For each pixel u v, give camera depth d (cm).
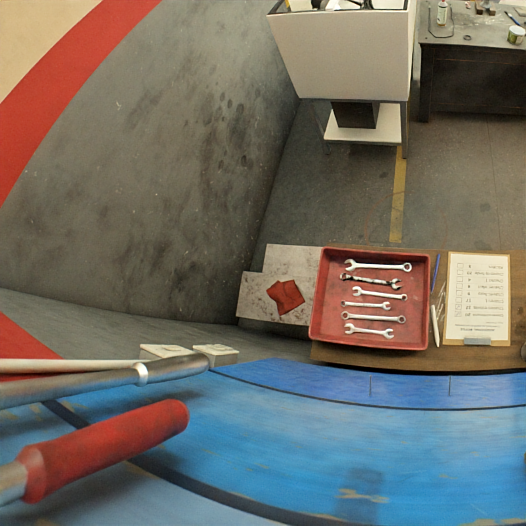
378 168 216.5
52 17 47.6
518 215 193.2
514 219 191.6
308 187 207.0
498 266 95.2
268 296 122.0
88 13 59.5
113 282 70.5
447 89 209.3
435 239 184.9
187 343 65.3
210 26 125.4
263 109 190.2
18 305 30.5
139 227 86.6
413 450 19.9
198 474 10.3
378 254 92.5
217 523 6.9
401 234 187.0
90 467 5.6
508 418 27.8
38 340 23.4
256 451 15.5
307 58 141.3
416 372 85.4
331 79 153.3
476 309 86.8
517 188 205.5
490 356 77.8
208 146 132.9
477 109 225.4
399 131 207.7
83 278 58.7
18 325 23.7
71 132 58.8
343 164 218.6
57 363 18.9
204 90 127.1
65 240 54.6
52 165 52.3
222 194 145.2
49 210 50.4
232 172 155.4
